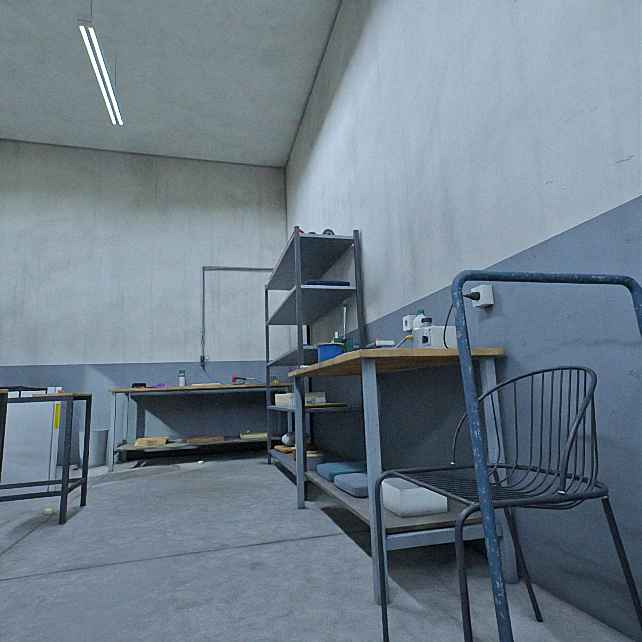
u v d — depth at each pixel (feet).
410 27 8.605
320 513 8.740
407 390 8.632
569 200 4.827
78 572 6.296
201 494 10.969
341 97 12.943
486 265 6.219
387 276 9.600
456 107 7.000
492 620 4.531
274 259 21.173
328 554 6.502
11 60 14.842
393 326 9.283
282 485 11.625
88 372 18.374
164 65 15.179
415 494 5.748
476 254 6.449
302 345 10.379
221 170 21.244
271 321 15.293
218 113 17.748
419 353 5.427
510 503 3.110
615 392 4.287
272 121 18.373
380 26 10.080
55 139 19.168
